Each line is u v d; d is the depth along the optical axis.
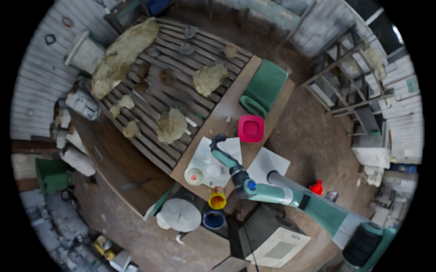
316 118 1.493
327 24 0.696
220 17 1.630
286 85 0.686
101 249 1.010
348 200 1.368
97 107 1.410
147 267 1.300
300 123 1.490
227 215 1.414
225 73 0.640
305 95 1.518
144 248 1.354
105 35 1.172
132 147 1.337
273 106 0.676
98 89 0.607
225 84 0.687
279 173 1.153
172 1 1.500
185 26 0.726
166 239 1.381
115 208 1.412
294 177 1.440
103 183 1.443
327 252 1.250
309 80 1.247
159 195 0.930
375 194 1.305
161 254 1.349
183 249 1.366
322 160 1.449
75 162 1.074
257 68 0.694
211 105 0.679
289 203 0.447
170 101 0.682
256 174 1.156
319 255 1.261
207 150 0.659
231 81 0.709
